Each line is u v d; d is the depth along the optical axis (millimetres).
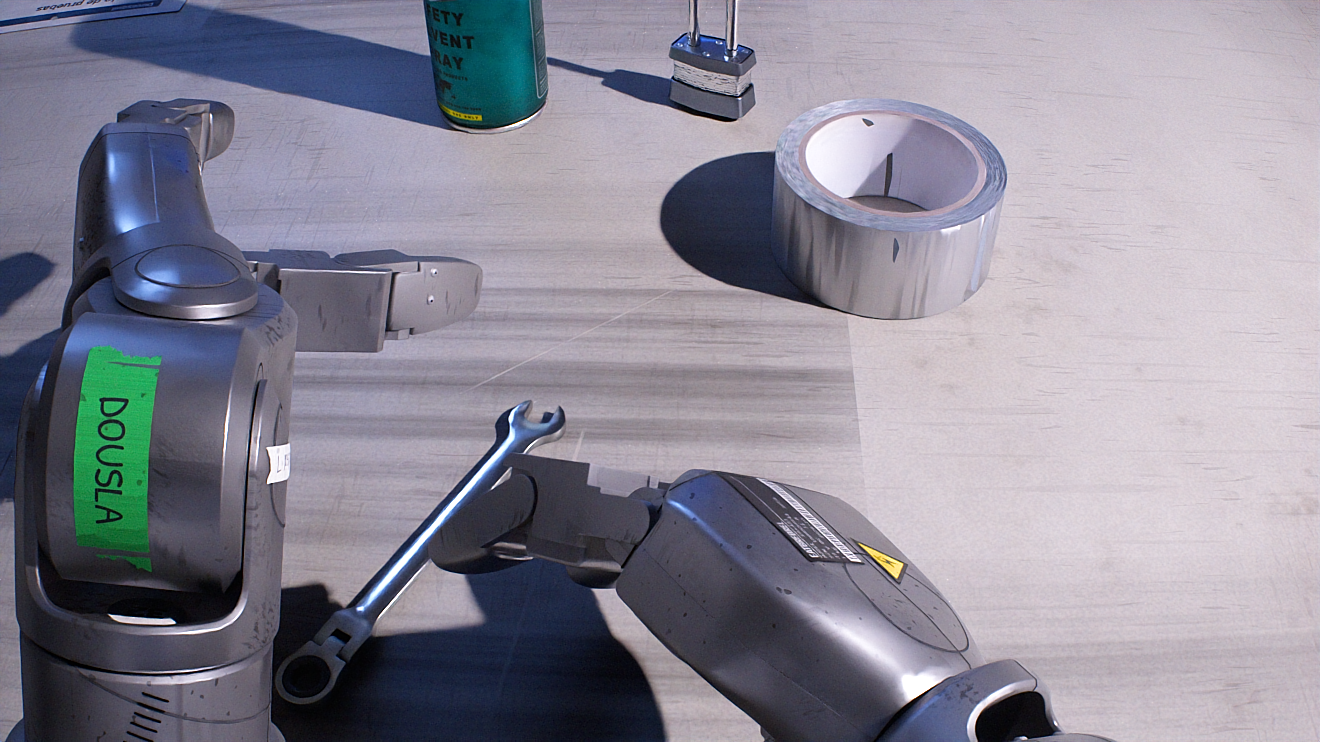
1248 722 364
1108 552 417
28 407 212
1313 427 460
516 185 578
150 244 274
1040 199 570
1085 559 415
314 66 670
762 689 257
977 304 514
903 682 248
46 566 241
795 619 254
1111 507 432
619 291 521
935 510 433
